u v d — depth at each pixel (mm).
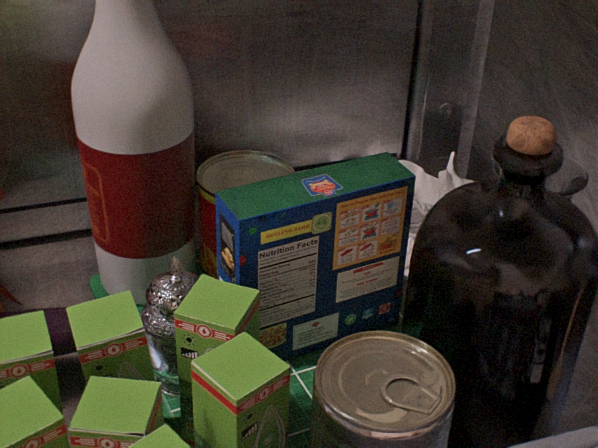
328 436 444
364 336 481
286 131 753
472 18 742
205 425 474
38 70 653
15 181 696
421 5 732
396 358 469
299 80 730
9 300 669
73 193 719
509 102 727
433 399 444
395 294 637
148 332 552
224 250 570
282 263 568
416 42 752
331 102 752
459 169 835
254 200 551
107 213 617
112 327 481
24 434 418
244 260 551
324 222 566
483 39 762
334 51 726
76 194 720
